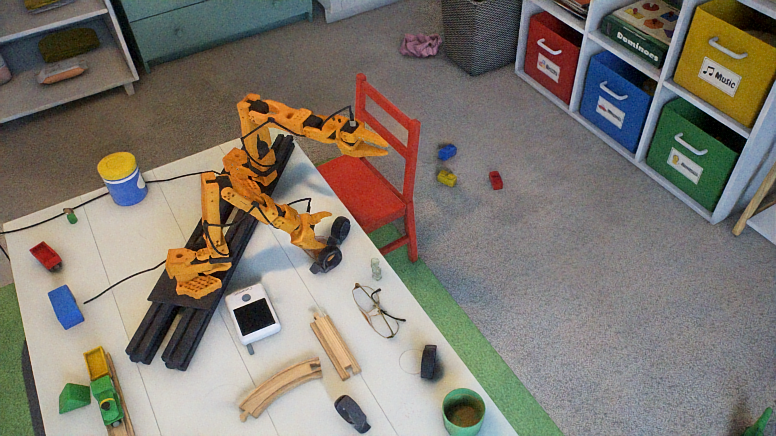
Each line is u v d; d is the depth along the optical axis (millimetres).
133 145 2513
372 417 1144
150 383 1209
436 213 2192
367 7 3164
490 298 1936
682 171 2154
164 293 1298
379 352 1236
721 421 1640
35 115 2677
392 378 1196
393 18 3116
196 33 2837
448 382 1186
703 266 1989
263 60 2901
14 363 1837
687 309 1881
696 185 2125
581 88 2456
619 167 2316
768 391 1692
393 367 1212
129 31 2805
